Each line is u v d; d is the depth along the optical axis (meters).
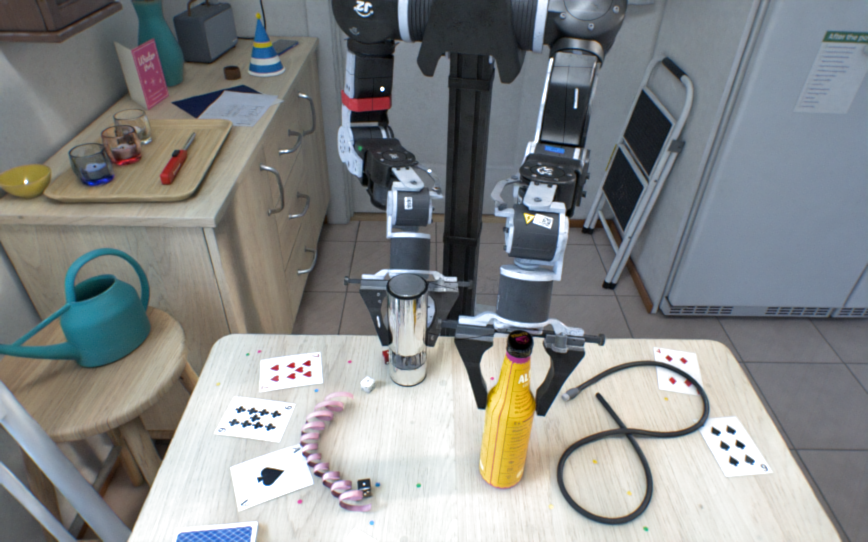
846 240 1.797
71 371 0.976
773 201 1.711
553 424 0.768
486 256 2.344
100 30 1.439
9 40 1.079
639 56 2.099
